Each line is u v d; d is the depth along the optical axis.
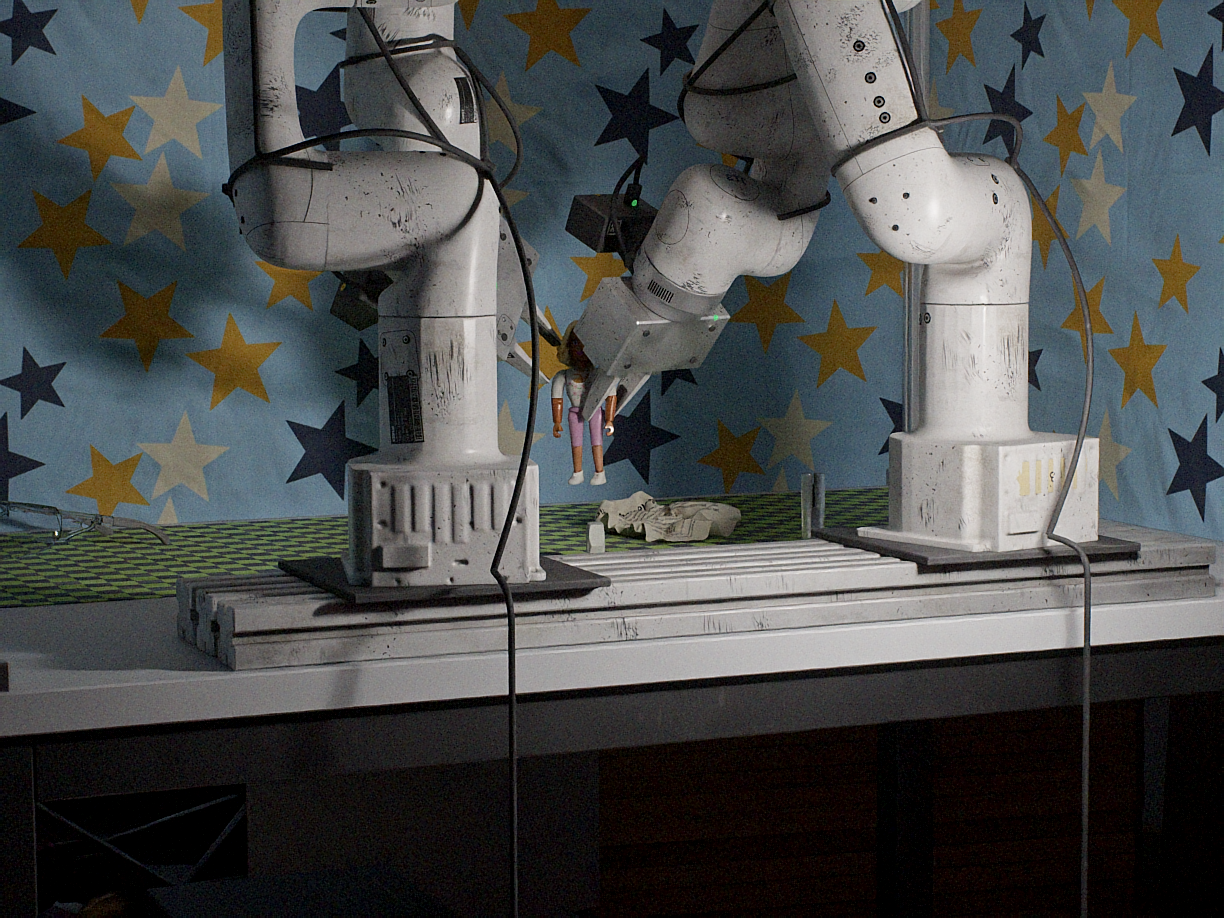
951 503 1.874
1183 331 2.304
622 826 3.166
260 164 1.709
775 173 2.061
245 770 1.661
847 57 1.819
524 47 2.535
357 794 2.657
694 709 1.782
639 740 1.768
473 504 1.704
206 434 2.444
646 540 2.287
